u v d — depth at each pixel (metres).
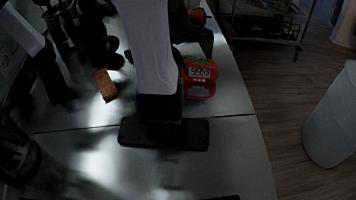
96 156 0.436
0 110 0.295
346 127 0.848
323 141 1.070
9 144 0.326
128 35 0.220
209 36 0.438
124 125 0.462
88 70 0.587
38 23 0.578
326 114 1.005
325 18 2.411
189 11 0.631
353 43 2.041
